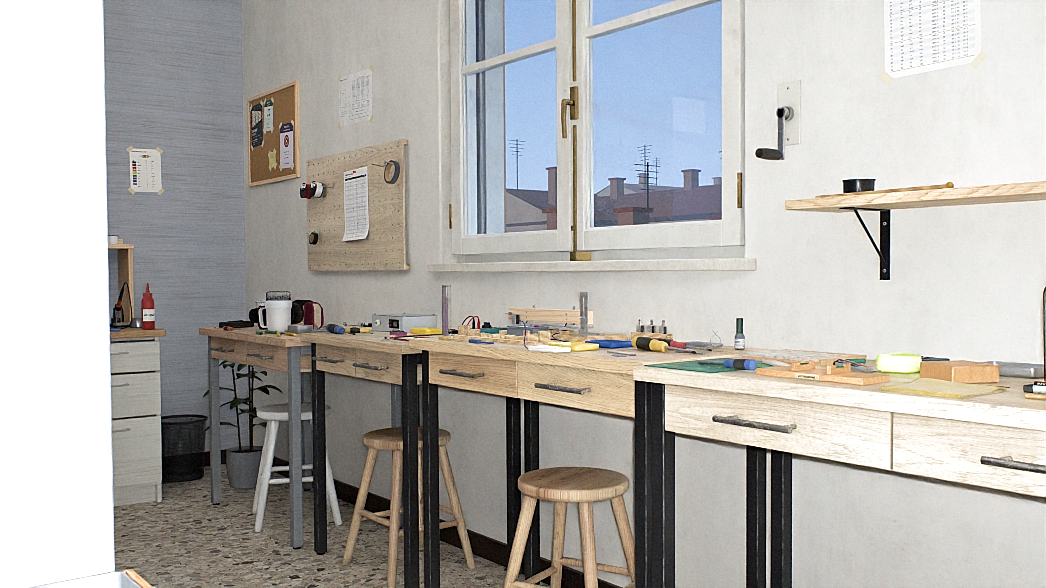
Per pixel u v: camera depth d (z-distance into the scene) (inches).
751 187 92.35
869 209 78.78
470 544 132.00
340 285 162.57
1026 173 71.68
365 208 152.46
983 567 75.05
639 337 90.37
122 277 178.39
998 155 73.32
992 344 74.06
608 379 83.26
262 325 148.30
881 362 69.57
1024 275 71.99
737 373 69.46
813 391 62.00
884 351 81.46
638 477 80.52
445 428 137.24
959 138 75.74
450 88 137.60
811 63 86.56
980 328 74.78
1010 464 51.48
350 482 161.46
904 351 79.99
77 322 41.35
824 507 86.64
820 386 61.58
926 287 78.28
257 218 190.97
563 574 115.98
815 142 86.44
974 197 67.47
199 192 190.59
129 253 174.93
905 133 79.42
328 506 158.12
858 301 83.34
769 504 91.57
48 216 40.56
